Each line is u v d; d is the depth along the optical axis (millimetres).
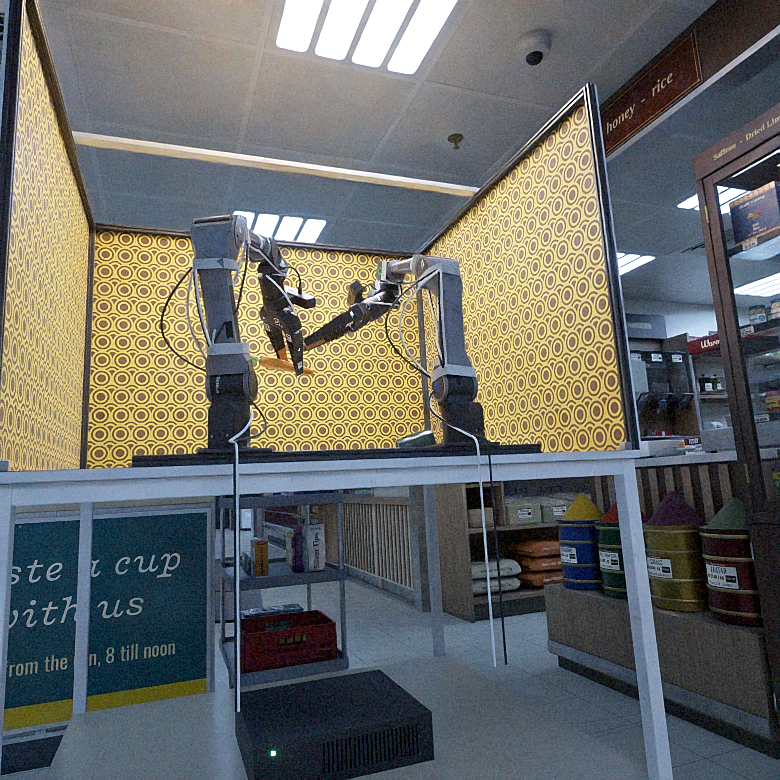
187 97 2281
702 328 5449
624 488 1318
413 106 2406
